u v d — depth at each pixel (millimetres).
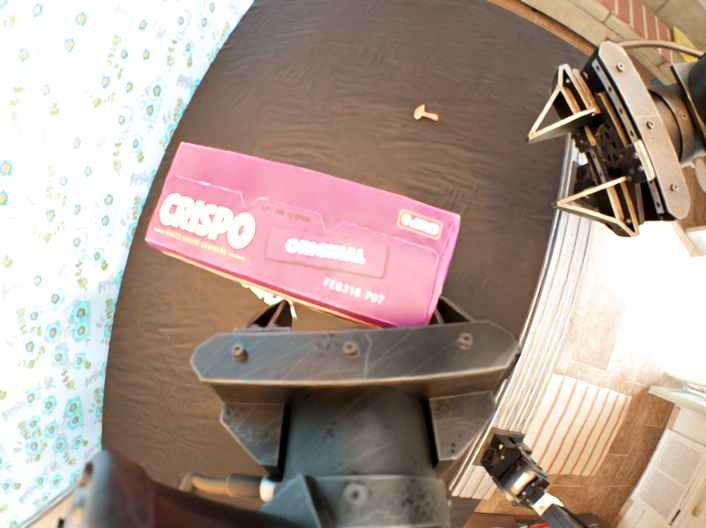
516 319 662
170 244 142
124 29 350
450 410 107
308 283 140
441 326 100
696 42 1028
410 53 659
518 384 623
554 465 1572
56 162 355
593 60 121
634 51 1287
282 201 143
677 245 1576
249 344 99
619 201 149
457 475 649
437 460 94
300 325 662
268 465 94
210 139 659
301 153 660
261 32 658
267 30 658
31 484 353
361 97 659
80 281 510
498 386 135
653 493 1294
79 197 442
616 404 1572
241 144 660
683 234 1575
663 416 1583
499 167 661
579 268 622
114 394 662
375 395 99
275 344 98
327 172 660
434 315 139
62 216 412
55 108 303
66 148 365
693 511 851
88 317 561
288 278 140
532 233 661
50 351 445
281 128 660
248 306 661
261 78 659
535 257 662
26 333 371
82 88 338
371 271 139
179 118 655
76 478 533
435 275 140
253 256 141
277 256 141
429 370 87
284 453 105
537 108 660
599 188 142
